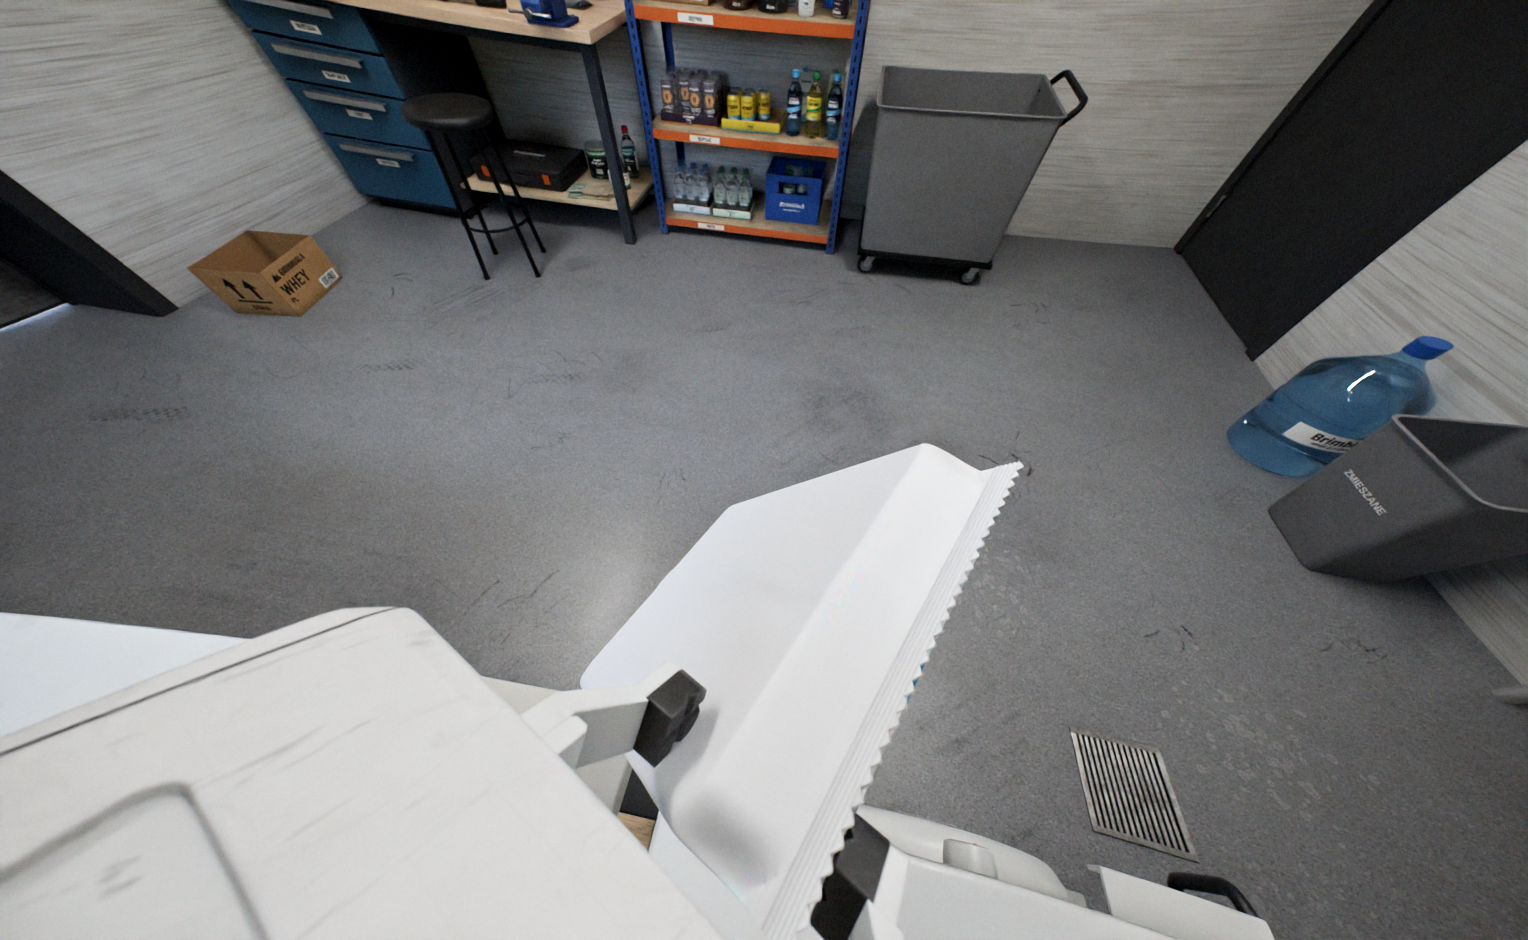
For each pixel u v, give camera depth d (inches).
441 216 111.01
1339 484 58.72
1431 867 45.25
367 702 3.96
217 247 90.29
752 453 70.38
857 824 4.69
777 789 4.81
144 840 3.13
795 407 76.54
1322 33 84.91
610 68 103.40
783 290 97.17
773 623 6.34
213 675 3.88
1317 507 60.67
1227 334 90.87
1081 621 56.17
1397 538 53.83
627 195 100.13
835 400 77.77
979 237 90.79
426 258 100.09
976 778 46.45
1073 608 57.10
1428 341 58.97
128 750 3.39
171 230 85.12
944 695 50.74
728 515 13.23
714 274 100.14
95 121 77.86
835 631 5.67
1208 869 43.67
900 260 105.57
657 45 98.91
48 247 77.12
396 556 59.04
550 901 3.20
